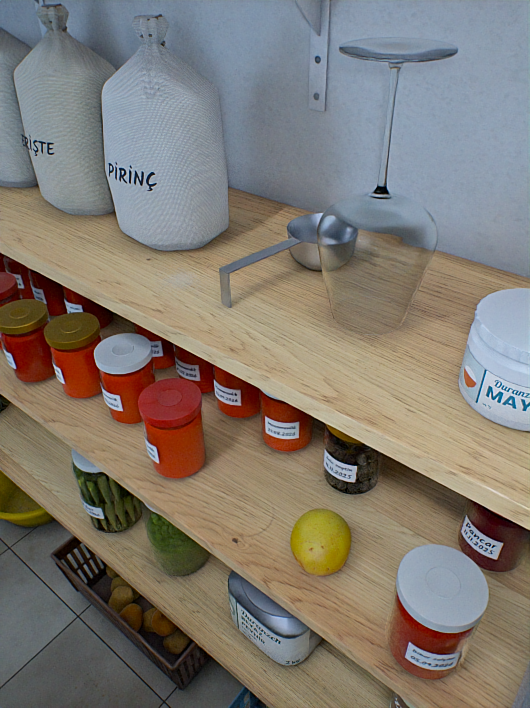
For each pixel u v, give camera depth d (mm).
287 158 758
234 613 1001
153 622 1409
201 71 778
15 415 1479
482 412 450
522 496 393
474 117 582
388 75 617
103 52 882
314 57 658
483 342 432
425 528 782
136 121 589
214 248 693
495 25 530
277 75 705
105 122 618
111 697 1357
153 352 1029
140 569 1125
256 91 737
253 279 632
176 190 623
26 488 1289
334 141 700
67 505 1250
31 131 709
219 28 726
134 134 598
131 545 1168
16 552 1671
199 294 609
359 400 473
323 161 724
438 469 421
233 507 814
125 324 1184
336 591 711
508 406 430
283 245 606
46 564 1639
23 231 738
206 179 633
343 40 630
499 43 535
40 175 746
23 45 786
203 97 592
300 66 679
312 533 706
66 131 690
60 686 1378
